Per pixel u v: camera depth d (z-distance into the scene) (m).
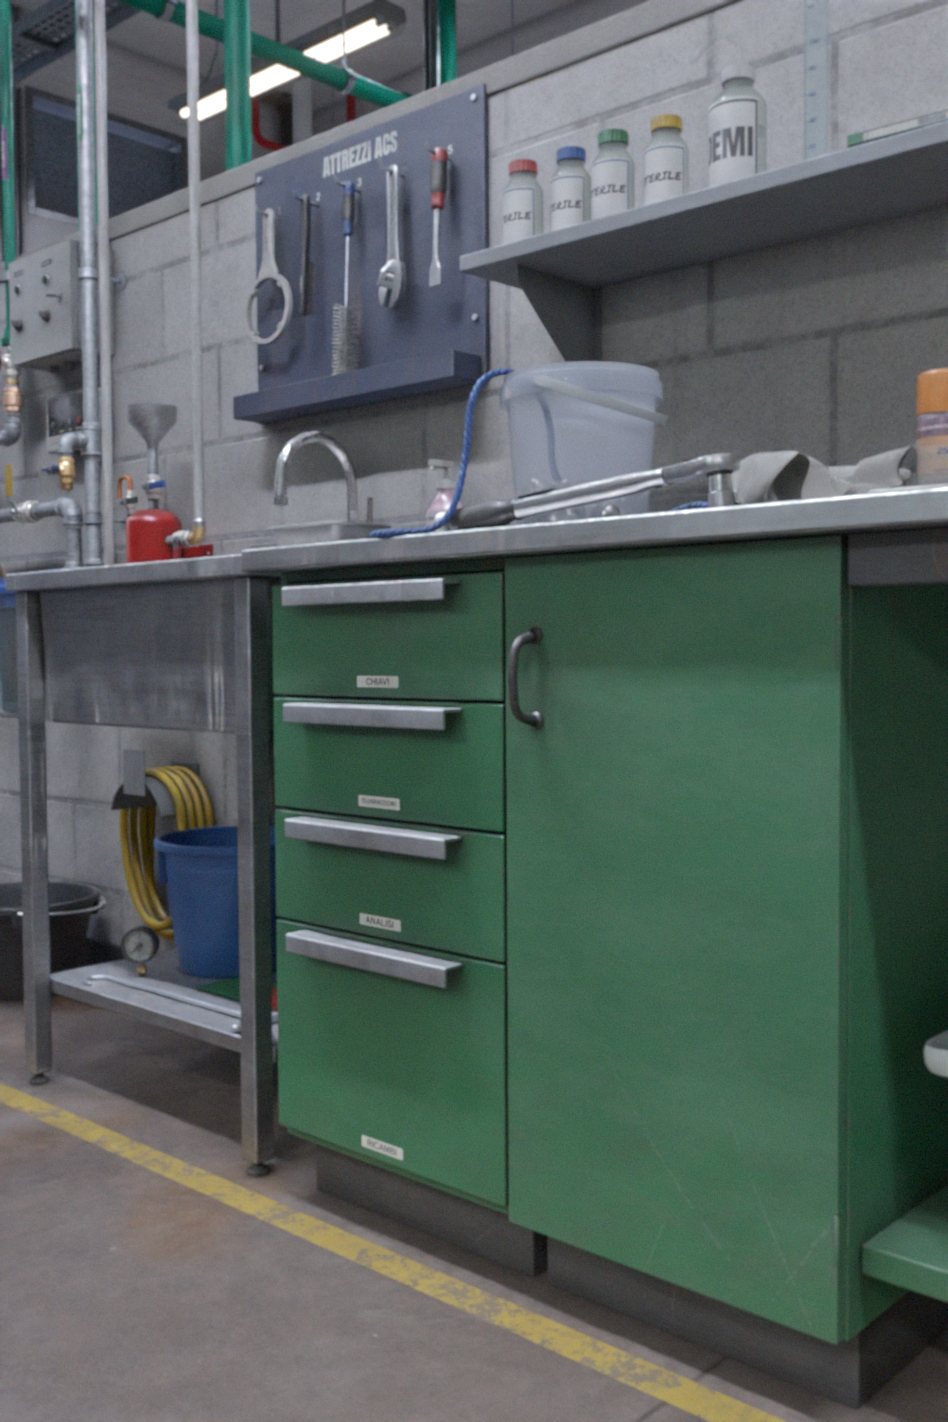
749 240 1.891
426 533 1.611
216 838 2.586
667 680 1.395
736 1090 1.355
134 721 2.165
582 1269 1.577
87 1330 1.512
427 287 2.374
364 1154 1.740
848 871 1.283
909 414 1.794
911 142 1.553
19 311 3.137
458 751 1.601
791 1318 1.321
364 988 1.729
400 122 2.406
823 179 1.646
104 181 2.876
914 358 1.787
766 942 1.326
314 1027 1.799
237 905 2.353
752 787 1.331
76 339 2.998
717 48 1.974
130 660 2.159
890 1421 1.324
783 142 1.906
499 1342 1.479
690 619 1.373
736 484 1.454
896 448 1.808
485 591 1.563
